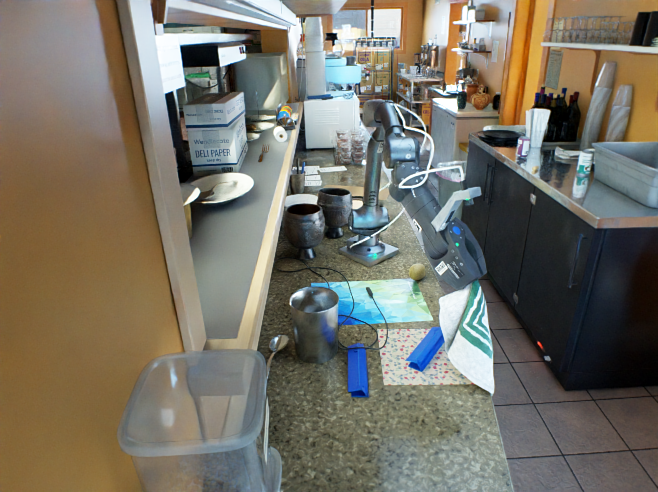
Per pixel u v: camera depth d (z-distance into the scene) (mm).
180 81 1107
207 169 1319
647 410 2096
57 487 280
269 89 2187
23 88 262
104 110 364
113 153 379
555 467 1841
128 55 404
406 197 930
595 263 1924
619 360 2148
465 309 904
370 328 1085
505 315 2855
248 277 761
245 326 635
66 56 309
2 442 234
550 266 2237
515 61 4115
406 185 920
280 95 2218
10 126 250
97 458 332
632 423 2031
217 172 1325
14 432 244
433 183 5362
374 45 8942
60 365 291
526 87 4195
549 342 2269
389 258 1417
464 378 917
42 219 278
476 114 4779
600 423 2040
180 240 511
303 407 859
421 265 1273
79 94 326
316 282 1292
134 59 406
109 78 374
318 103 2634
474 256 893
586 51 2929
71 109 315
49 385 278
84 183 330
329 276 1322
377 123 1140
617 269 1930
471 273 867
